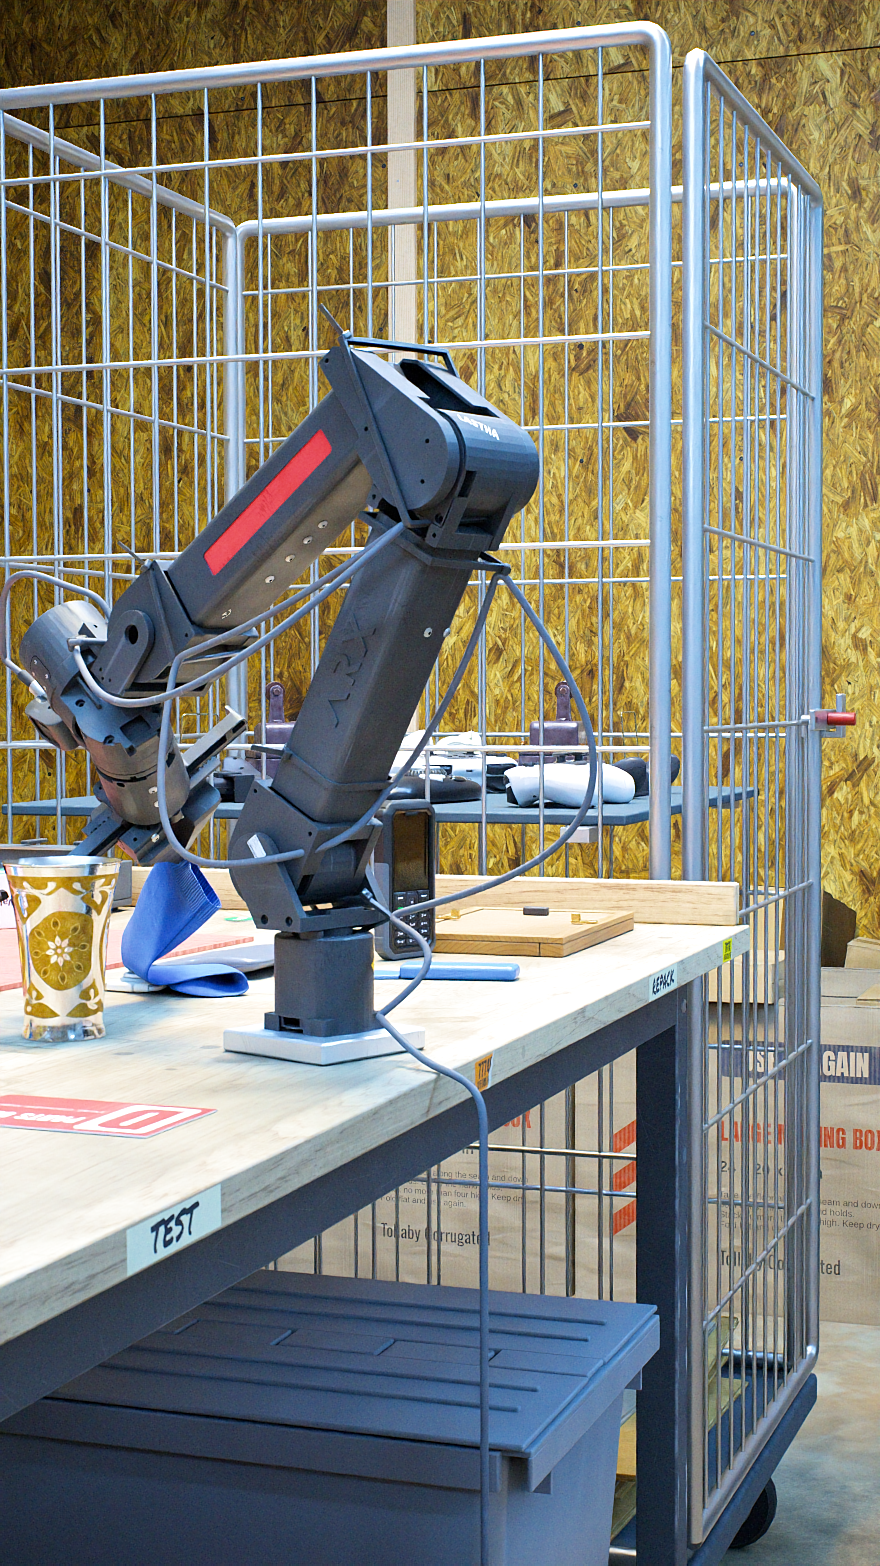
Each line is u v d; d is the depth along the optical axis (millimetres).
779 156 2528
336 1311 1916
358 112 5171
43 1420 1712
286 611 5283
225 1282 1134
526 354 5059
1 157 2385
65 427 5460
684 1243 2075
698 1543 2214
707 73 2187
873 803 4838
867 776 4840
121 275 5392
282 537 1345
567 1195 2950
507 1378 1739
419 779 2407
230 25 5270
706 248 2218
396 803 1821
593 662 5035
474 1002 1578
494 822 2256
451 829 5166
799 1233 2844
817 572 2774
